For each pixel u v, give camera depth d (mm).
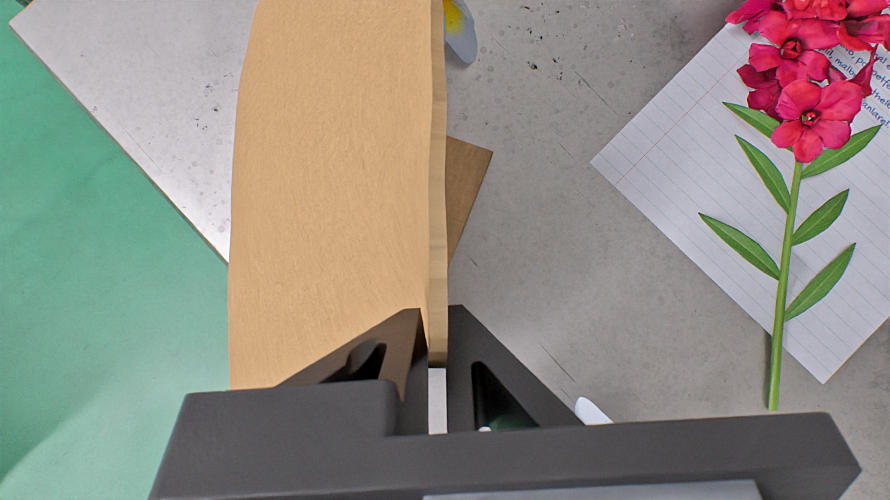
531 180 315
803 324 306
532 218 314
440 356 108
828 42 274
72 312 1181
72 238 1192
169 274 1183
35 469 1159
